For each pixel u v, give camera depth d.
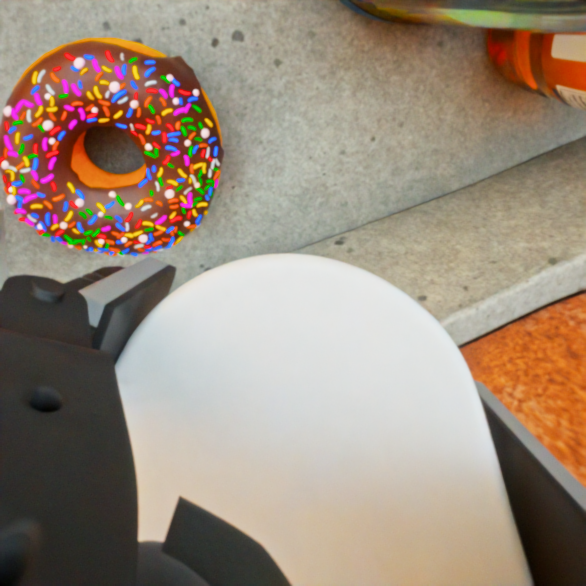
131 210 0.183
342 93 0.223
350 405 0.066
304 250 0.250
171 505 0.065
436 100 0.234
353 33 0.213
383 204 0.254
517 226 0.209
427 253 0.215
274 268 0.071
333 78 0.220
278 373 0.068
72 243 0.183
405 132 0.238
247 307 0.070
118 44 0.162
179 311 0.071
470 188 0.253
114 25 0.193
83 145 0.193
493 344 0.181
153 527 0.065
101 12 0.190
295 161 0.234
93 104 0.158
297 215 0.247
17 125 0.160
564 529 0.059
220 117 0.217
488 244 0.206
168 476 0.066
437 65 0.226
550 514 0.060
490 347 0.180
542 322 0.182
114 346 0.068
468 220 0.228
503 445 0.067
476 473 0.062
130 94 0.157
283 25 0.206
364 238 0.243
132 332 0.077
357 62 0.218
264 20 0.203
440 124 0.240
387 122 0.234
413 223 0.241
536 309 0.196
